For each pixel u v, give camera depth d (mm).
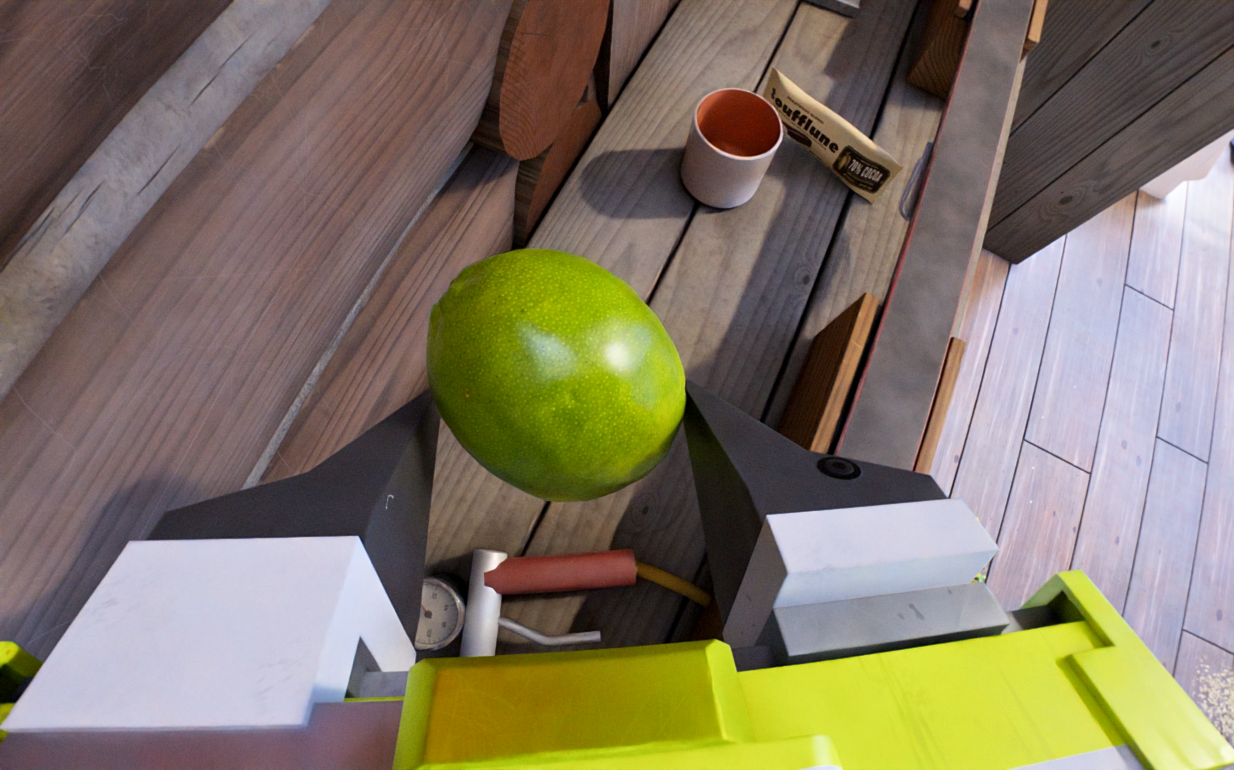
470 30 278
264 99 210
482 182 425
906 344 363
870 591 81
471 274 113
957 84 427
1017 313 1414
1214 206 1560
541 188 467
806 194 509
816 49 559
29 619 182
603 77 494
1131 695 68
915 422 349
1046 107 1021
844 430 347
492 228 449
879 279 490
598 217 490
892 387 354
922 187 404
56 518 182
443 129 294
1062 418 1344
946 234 387
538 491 119
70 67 124
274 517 82
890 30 574
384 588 86
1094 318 1425
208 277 208
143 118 172
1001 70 435
